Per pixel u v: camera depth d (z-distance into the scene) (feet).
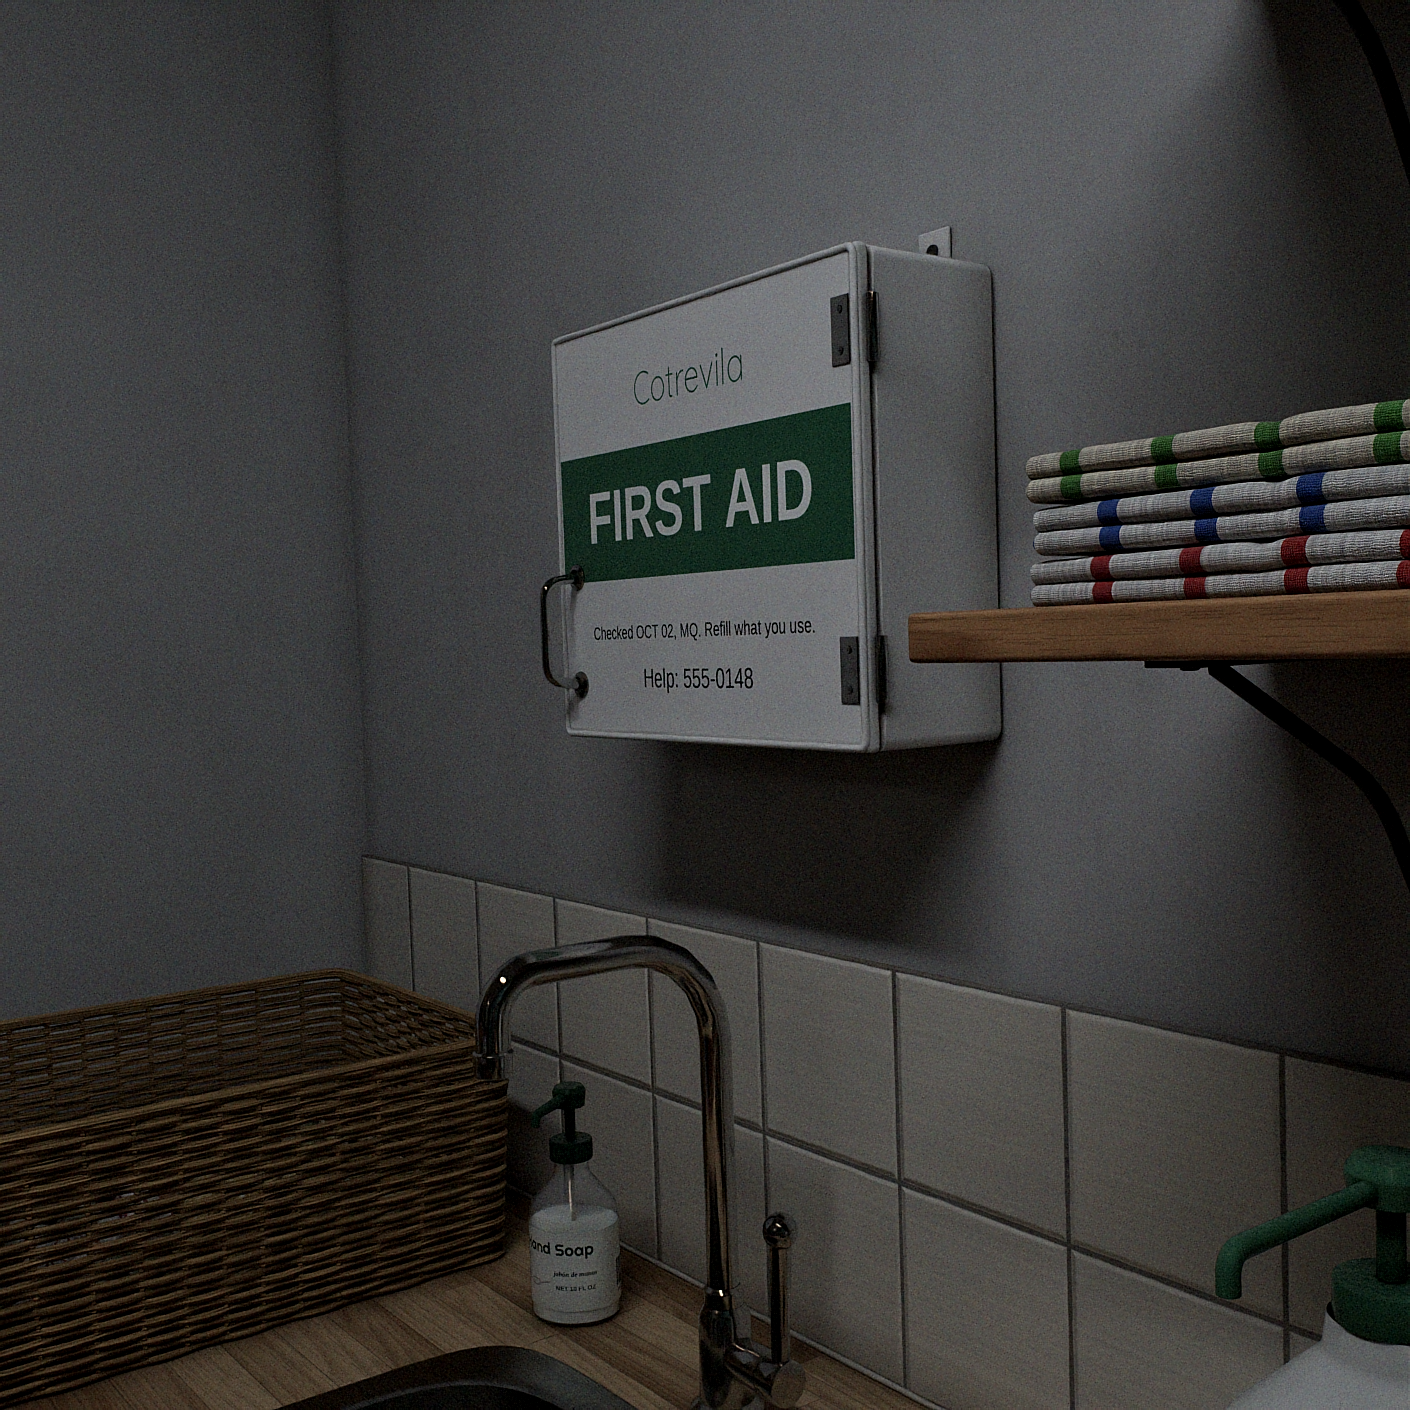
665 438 3.524
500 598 4.942
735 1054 4.046
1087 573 2.118
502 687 4.965
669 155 4.099
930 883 3.482
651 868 4.356
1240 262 2.776
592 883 4.606
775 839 3.911
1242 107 2.756
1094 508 2.092
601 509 3.749
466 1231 4.388
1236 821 2.846
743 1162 4.045
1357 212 2.597
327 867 5.751
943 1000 3.429
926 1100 3.490
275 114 5.580
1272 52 2.704
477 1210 4.404
